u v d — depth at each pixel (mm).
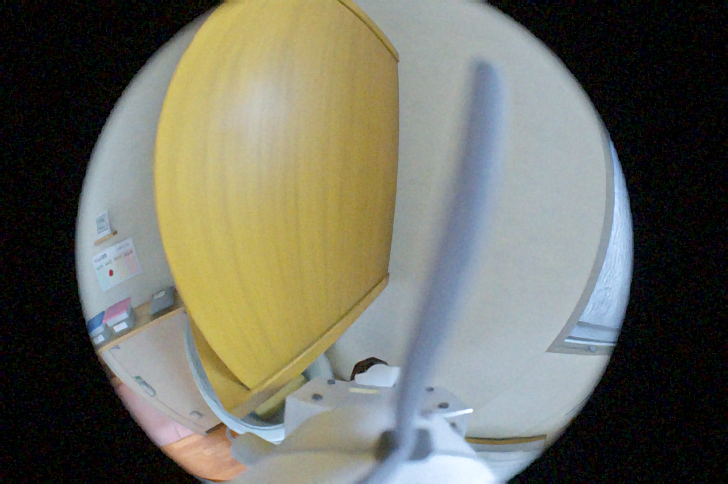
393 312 230
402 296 214
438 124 127
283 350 84
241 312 58
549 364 83
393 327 239
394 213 185
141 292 244
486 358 156
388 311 235
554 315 88
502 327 139
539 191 86
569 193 60
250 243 58
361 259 141
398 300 220
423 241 178
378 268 181
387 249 191
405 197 175
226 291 52
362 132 100
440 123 125
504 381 137
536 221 96
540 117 53
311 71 51
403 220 185
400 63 113
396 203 183
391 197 167
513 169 98
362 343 295
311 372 347
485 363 158
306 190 76
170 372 290
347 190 103
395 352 253
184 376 357
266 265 67
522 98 57
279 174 61
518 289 121
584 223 50
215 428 392
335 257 109
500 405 139
